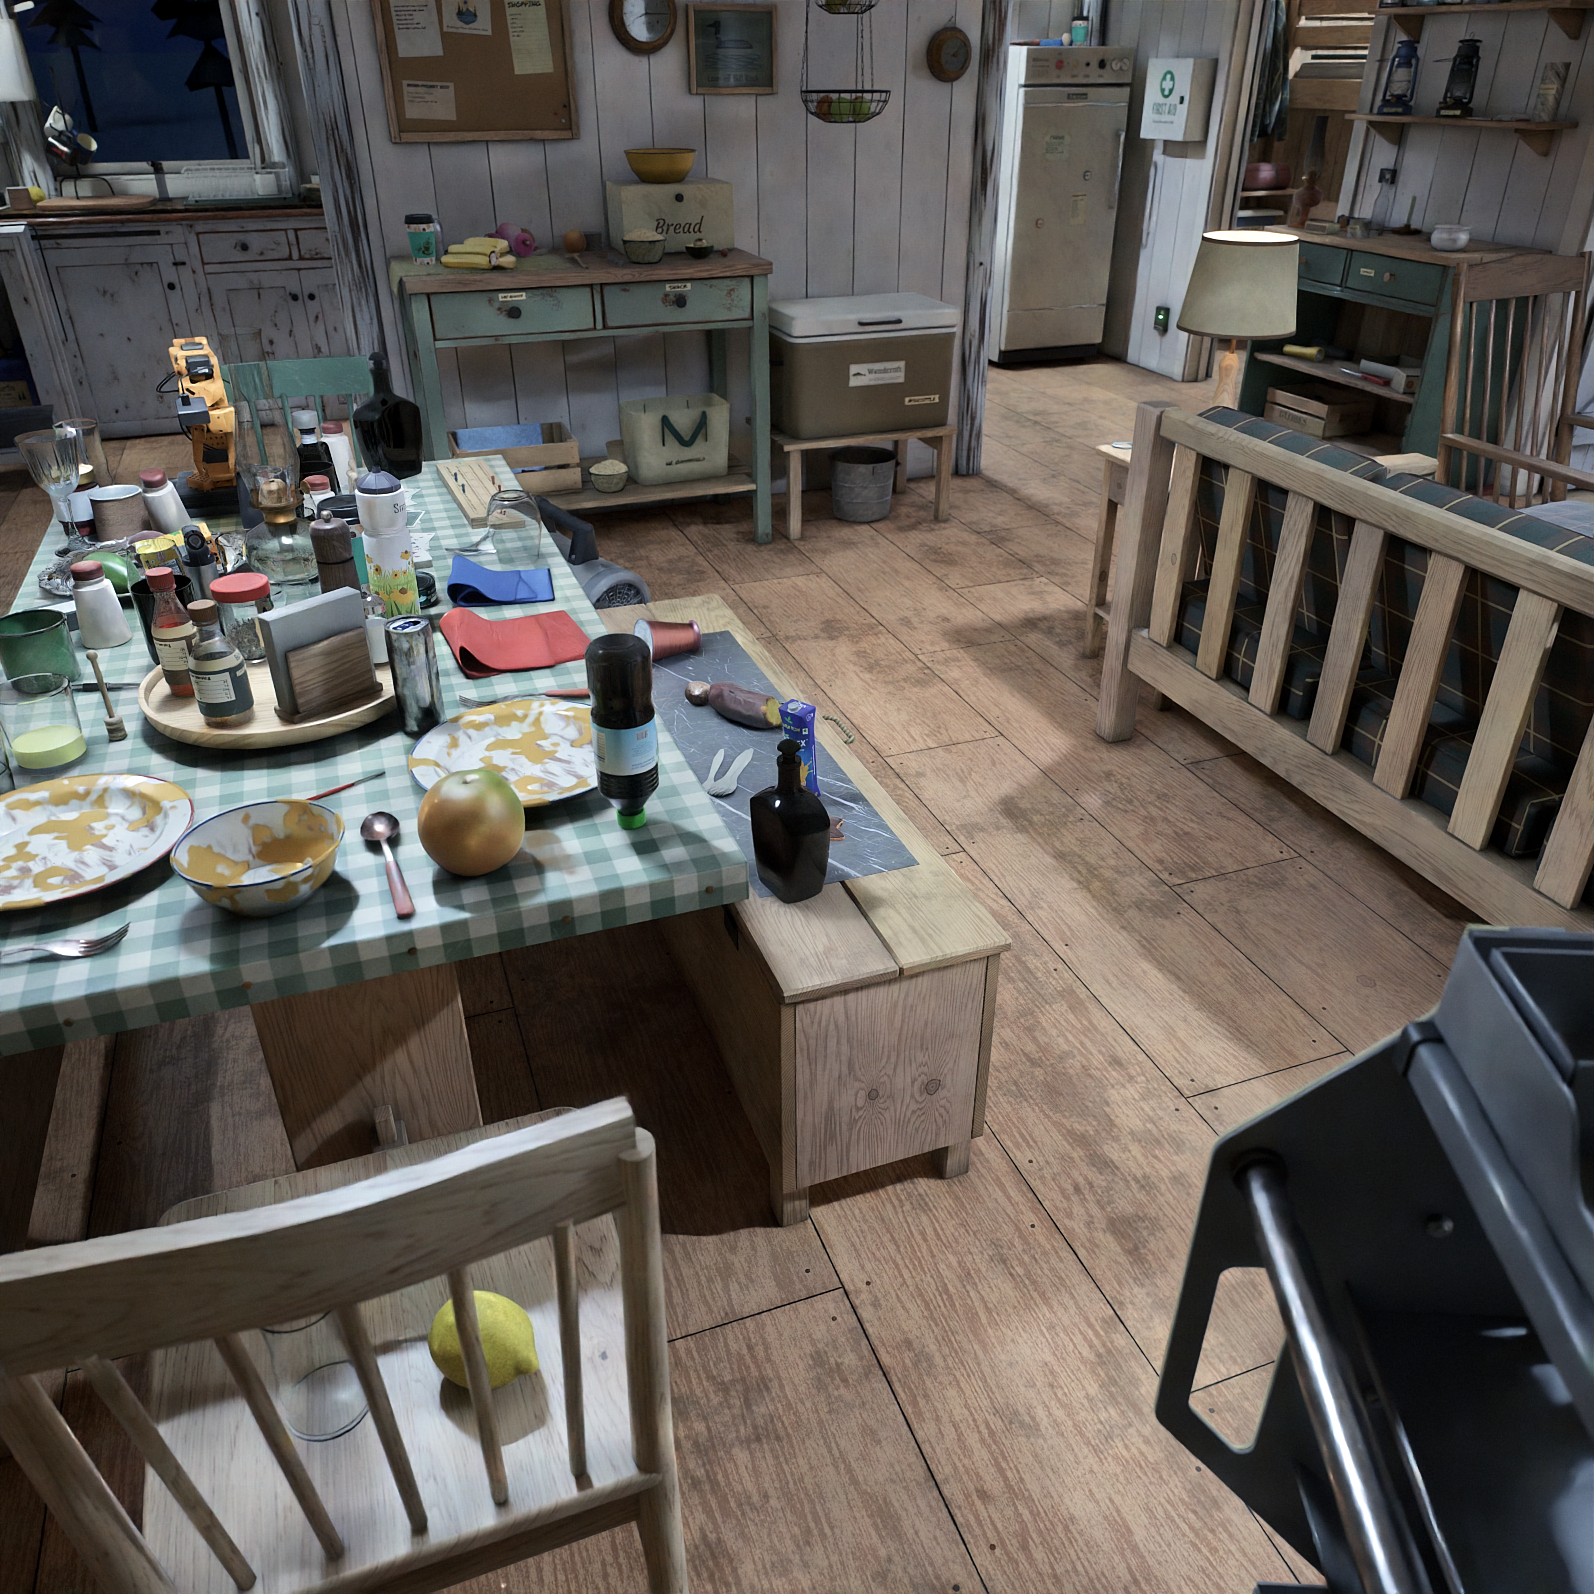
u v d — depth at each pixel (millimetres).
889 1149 1759
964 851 2647
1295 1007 2210
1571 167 4339
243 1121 1976
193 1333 719
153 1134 1952
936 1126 1771
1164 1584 1374
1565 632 1930
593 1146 770
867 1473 1482
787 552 4255
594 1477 1010
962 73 4319
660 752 1446
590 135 4028
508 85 3873
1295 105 7078
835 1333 1645
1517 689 1962
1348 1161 771
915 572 4087
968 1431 1528
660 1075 2064
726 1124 1969
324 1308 737
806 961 1596
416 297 3595
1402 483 2204
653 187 3907
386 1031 1455
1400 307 4569
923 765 2969
